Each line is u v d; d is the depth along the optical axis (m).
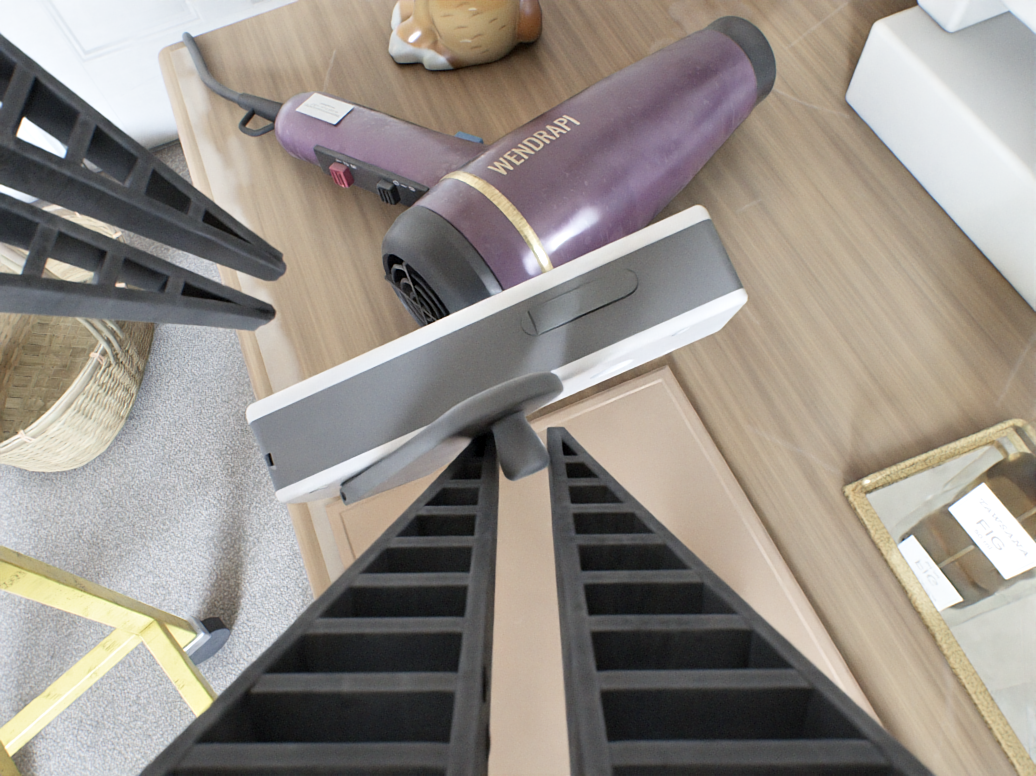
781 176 0.404
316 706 0.094
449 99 0.452
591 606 0.117
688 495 0.330
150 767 0.081
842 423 0.341
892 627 0.301
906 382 0.347
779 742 0.083
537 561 0.323
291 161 0.441
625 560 0.128
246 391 1.264
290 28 0.493
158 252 1.412
